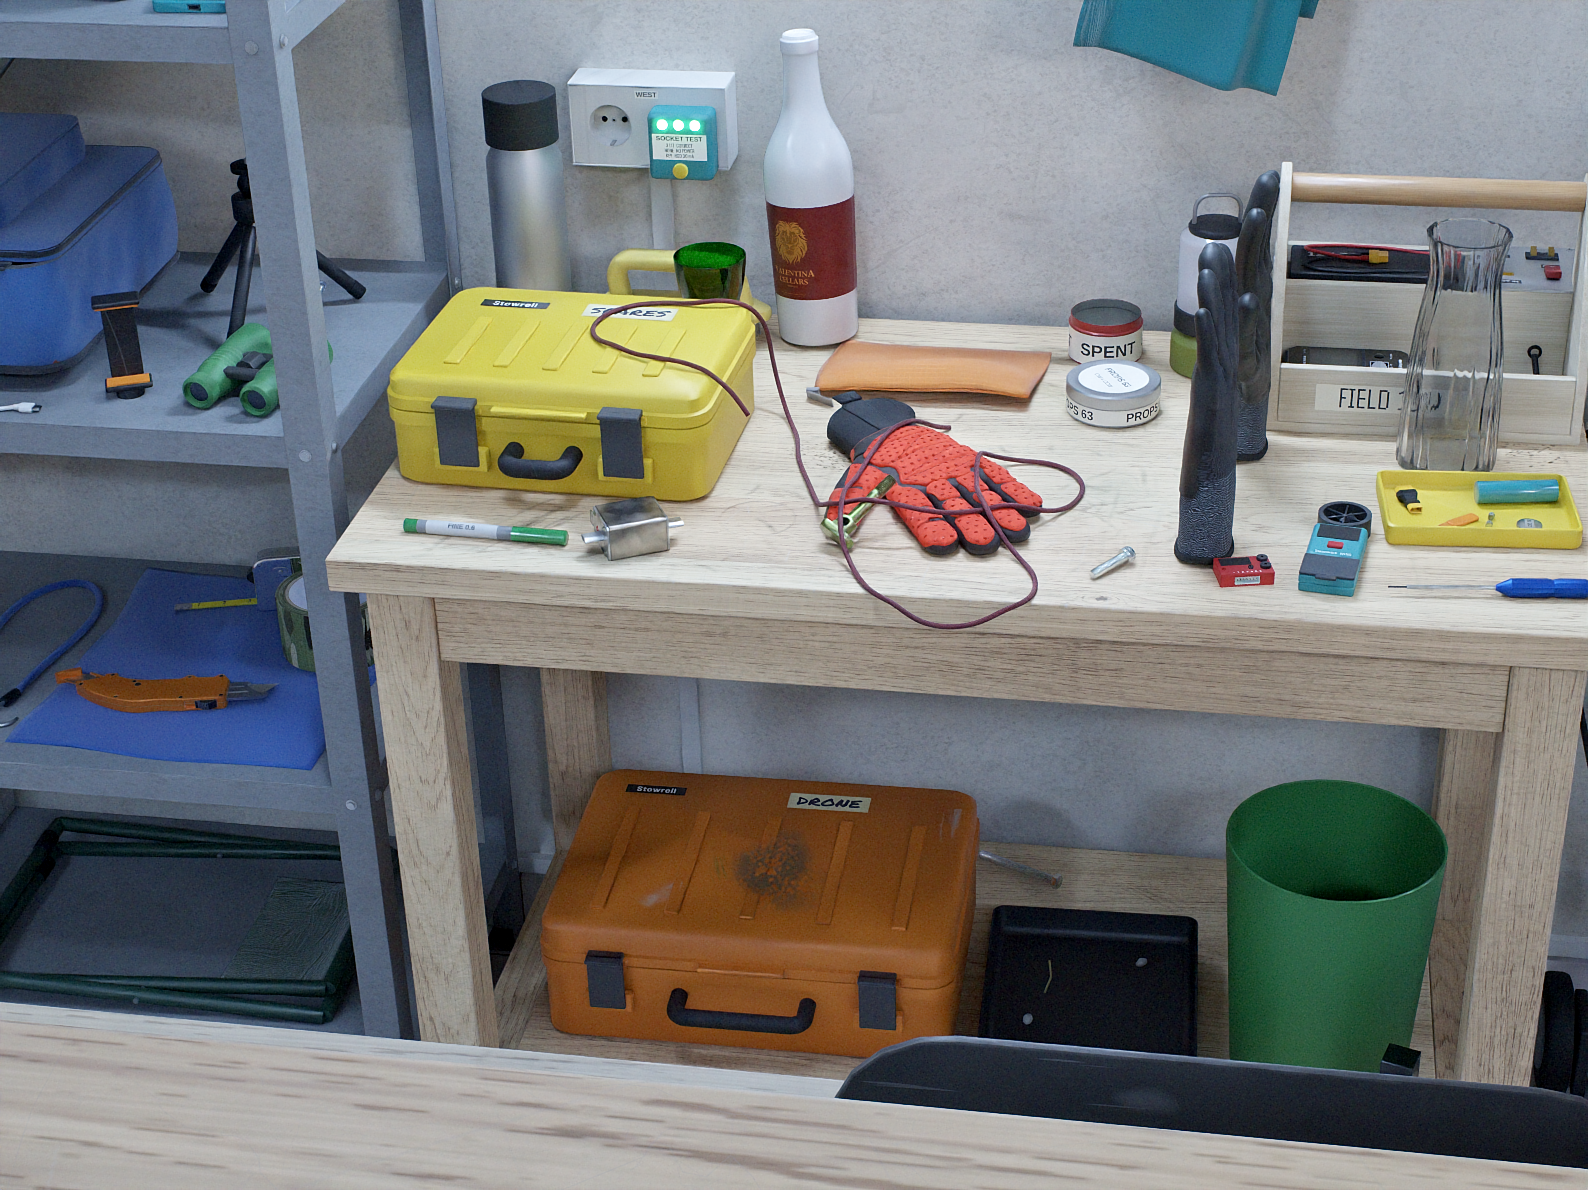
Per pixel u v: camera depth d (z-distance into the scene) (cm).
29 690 250.2
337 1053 28.1
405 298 242.6
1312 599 196.2
